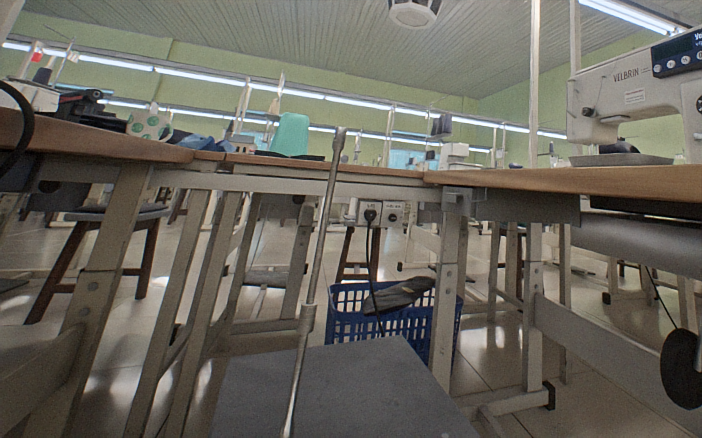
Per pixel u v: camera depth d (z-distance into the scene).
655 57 0.653
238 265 1.407
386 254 3.302
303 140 2.015
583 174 0.500
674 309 2.300
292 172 1.050
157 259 2.516
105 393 1.039
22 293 1.724
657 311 2.230
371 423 0.364
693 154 0.567
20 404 0.573
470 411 1.016
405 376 0.457
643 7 2.566
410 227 2.832
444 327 1.040
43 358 0.608
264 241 3.458
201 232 3.666
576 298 2.373
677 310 2.284
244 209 3.981
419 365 0.487
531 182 0.611
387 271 2.687
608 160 0.491
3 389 0.528
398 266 2.722
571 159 0.559
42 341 1.299
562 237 1.439
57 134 0.413
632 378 0.820
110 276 0.757
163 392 1.065
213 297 0.904
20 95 0.356
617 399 1.218
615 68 0.768
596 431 1.043
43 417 0.674
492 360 1.425
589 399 1.205
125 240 0.785
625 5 2.446
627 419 1.112
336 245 3.542
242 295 1.934
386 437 0.346
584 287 2.675
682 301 1.520
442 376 1.007
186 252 0.900
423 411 0.390
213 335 1.079
